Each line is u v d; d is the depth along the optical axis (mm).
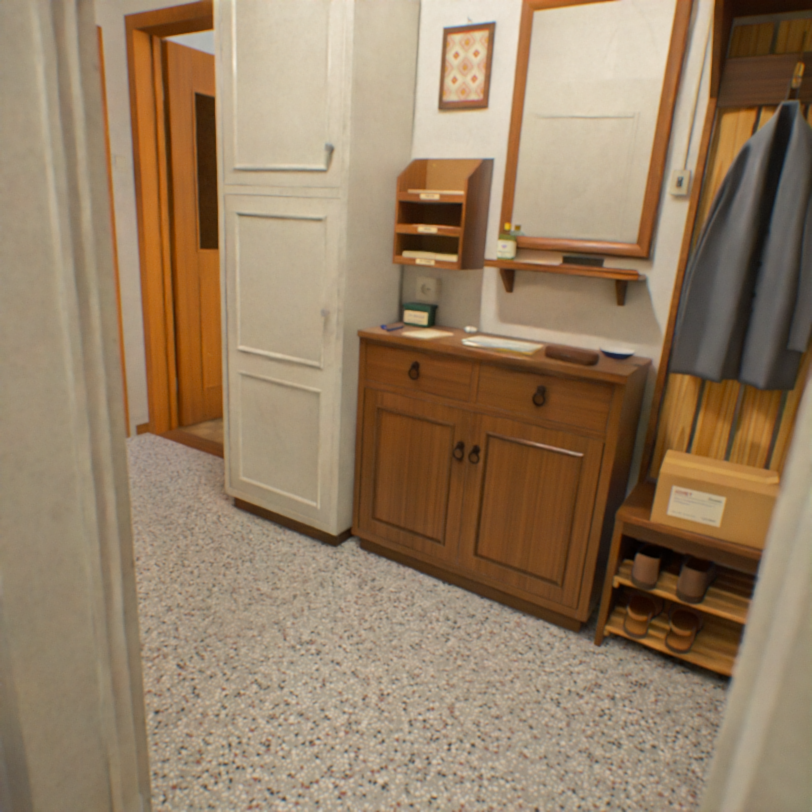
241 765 1377
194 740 1434
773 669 295
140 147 2953
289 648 1764
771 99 1578
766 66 1570
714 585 1782
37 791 788
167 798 1288
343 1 1800
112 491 792
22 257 643
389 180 2109
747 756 317
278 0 1919
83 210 687
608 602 1812
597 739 1515
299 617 1905
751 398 1763
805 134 1493
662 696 1674
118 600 834
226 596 1986
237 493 2528
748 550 1570
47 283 670
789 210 1551
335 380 2120
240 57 2046
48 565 737
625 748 1493
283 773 1364
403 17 1992
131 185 3044
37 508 712
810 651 260
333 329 2078
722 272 1674
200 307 3421
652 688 1701
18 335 655
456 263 2001
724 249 1664
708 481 1603
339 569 2185
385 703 1584
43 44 609
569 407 1745
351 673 1682
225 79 2100
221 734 1456
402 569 2212
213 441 3320
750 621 364
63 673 785
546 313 2065
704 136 1665
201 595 1982
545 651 1824
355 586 2088
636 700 1653
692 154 1741
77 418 719
